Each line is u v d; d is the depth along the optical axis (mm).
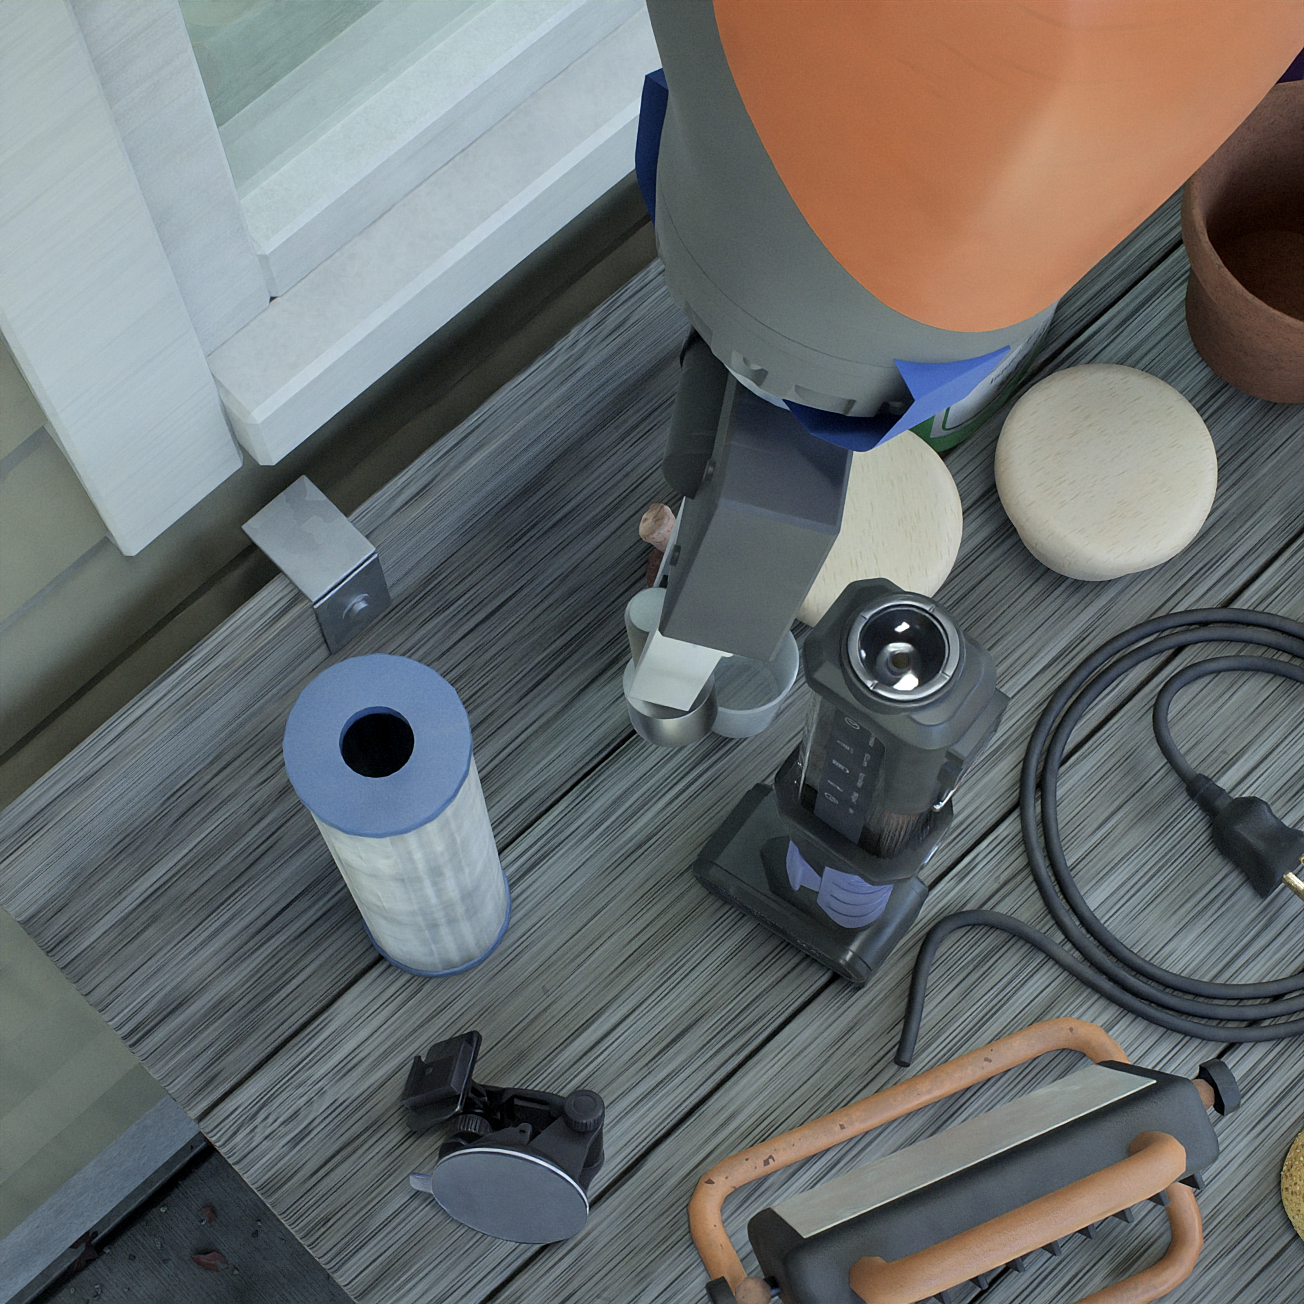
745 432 637
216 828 1110
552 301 1212
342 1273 1048
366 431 1147
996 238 511
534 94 1045
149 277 887
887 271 534
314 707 871
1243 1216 1052
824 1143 1053
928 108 477
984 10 454
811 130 501
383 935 1037
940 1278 846
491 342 1202
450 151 1026
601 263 1219
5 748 1109
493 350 1204
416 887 941
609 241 1187
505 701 1128
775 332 577
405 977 1088
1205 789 1095
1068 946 1091
